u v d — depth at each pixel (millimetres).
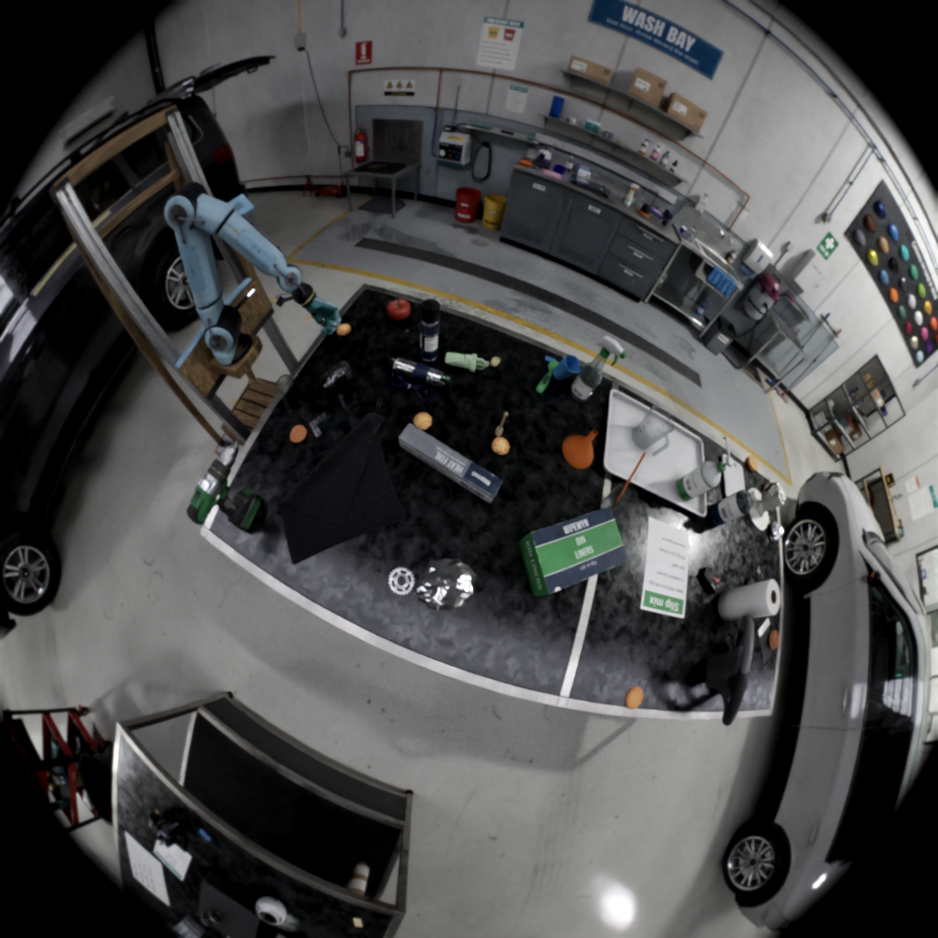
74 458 1213
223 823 344
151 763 330
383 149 2620
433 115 2172
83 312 765
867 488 2278
